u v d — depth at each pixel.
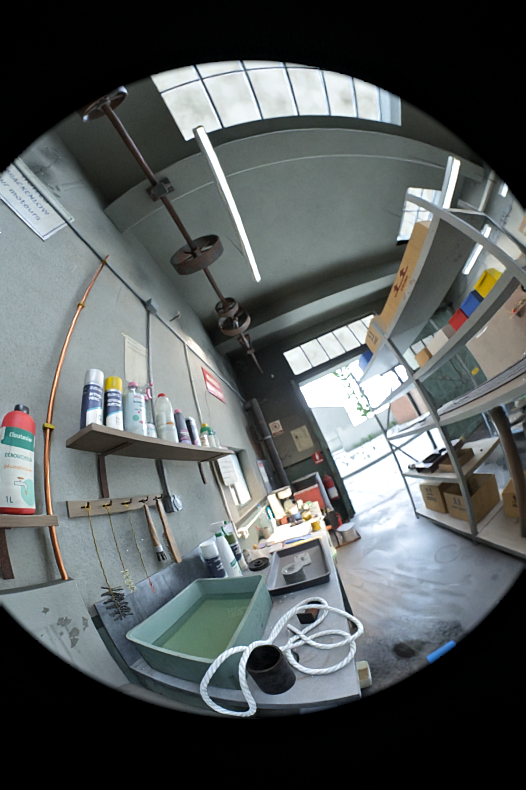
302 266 2.438
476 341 1.438
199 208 1.368
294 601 0.348
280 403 3.471
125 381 0.746
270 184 1.283
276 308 2.843
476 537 0.432
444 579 0.397
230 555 0.634
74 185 0.460
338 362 3.409
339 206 1.597
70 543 0.234
